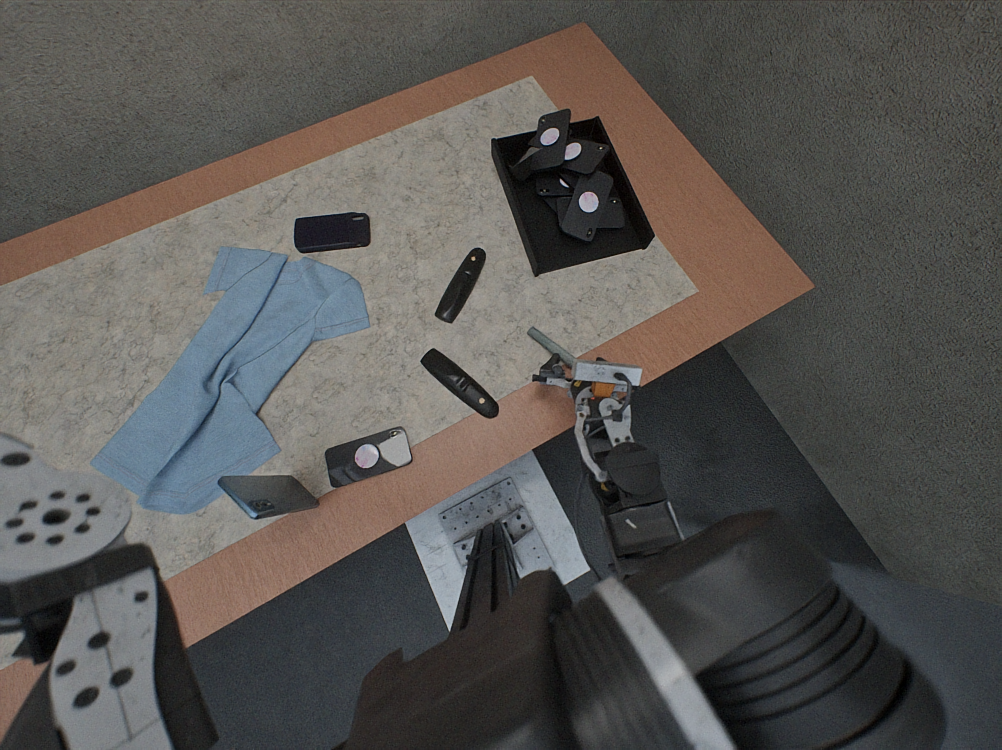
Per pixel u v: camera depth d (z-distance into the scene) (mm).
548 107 832
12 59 606
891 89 741
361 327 673
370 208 748
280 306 675
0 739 502
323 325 664
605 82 860
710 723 135
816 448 1305
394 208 749
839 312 1025
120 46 650
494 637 191
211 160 878
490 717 130
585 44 894
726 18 948
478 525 837
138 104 728
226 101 791
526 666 150
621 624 164
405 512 591
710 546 172
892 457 1075
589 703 148
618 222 730
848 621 151
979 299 763
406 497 598
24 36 591
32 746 149
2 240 819
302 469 604
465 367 658
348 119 815
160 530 575
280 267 695
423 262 716
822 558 170
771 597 151
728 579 158
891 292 895
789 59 869
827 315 1059
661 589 172
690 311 700
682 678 143
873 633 152
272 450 609
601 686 149
